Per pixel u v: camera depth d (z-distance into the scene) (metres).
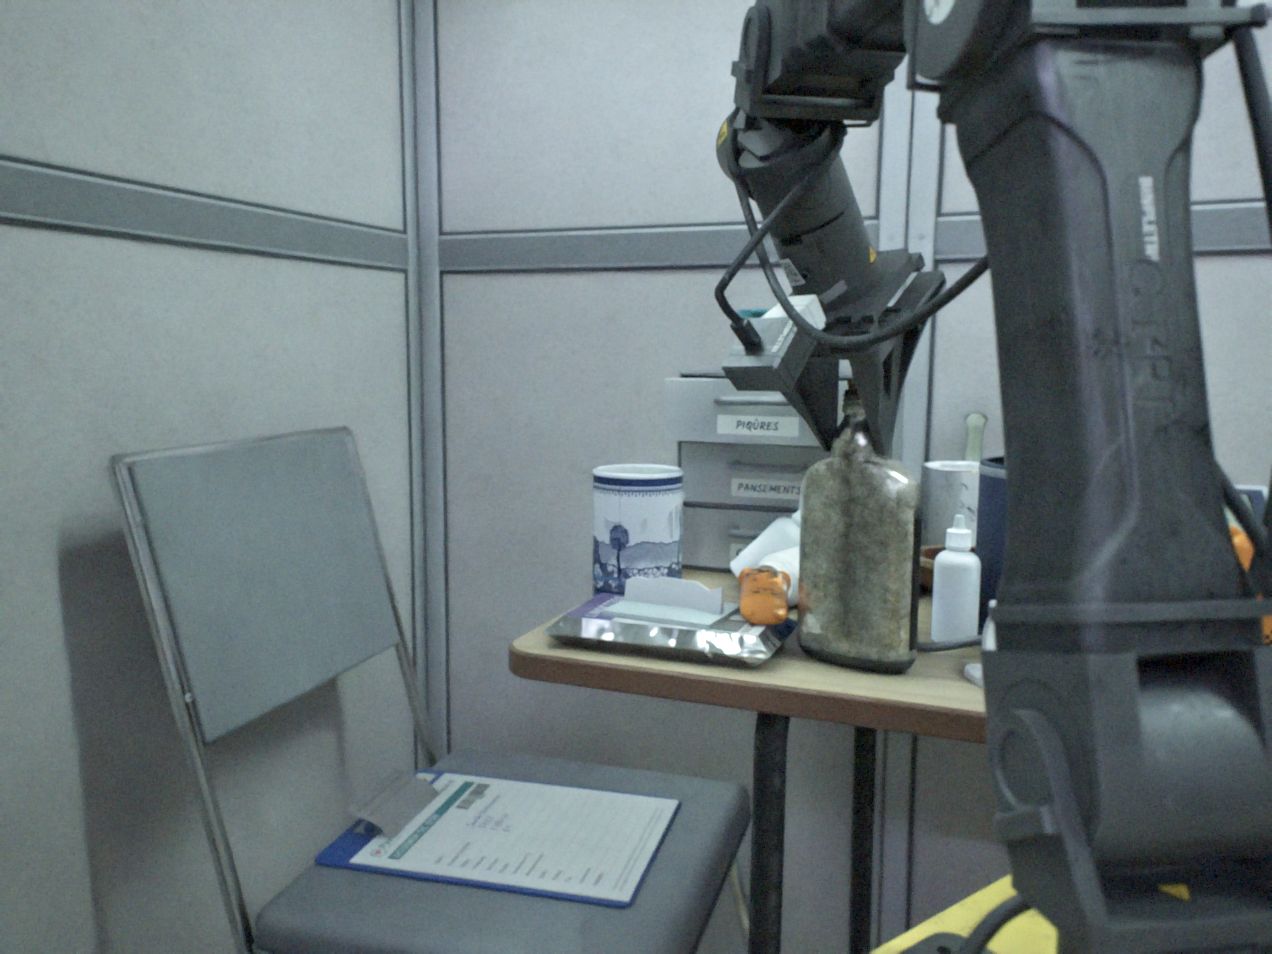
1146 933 0.300
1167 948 0.302
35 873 0.988
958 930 0.446
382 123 1.413
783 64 0.566
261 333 1.219
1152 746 0.307
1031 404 0.349
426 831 1.072
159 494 0.969
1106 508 0.319
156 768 1.112
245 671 1.025
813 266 0.645
